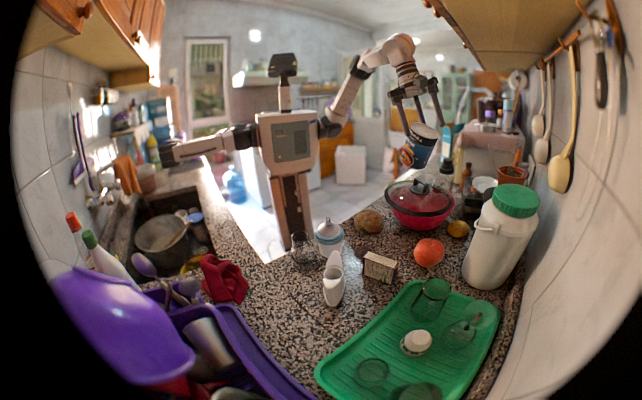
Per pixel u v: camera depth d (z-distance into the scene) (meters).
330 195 2.528
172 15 1.432
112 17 0.169
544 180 0.348
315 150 1.014
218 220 0.601
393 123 6.451
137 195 0.610
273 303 0.308
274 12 2.456
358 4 2.747
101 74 0.387
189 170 1.043
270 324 0.248
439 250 0.399
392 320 0.267
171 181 0.851
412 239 0.538
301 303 0.319
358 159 2.738
